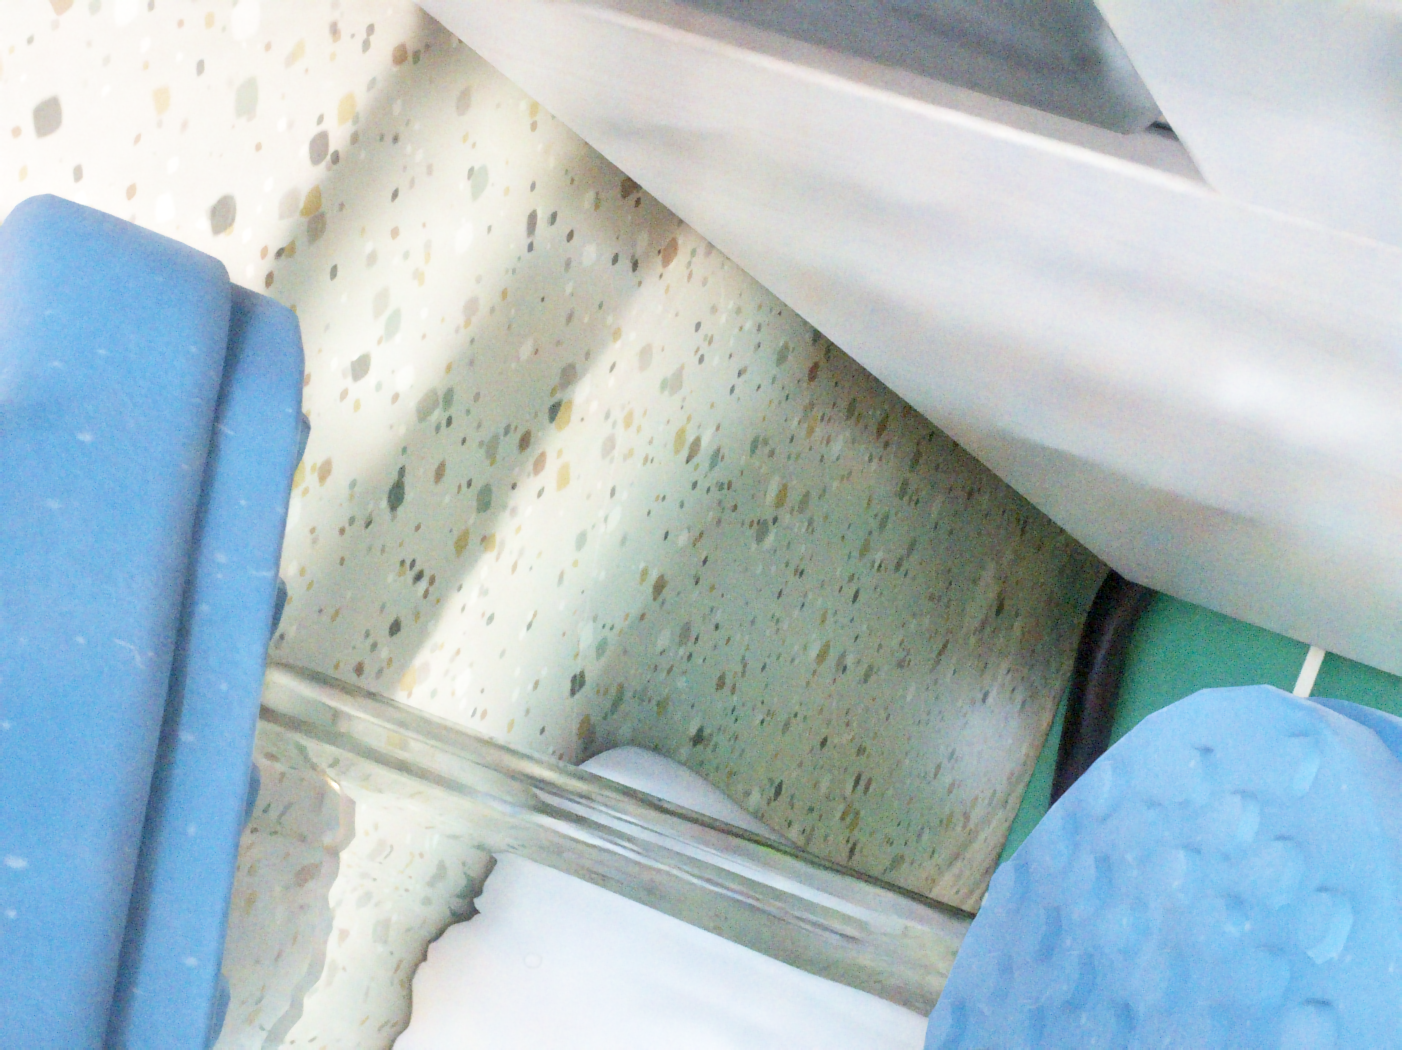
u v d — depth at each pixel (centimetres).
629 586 34.5
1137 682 52.4
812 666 40.9
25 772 8.5
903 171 22.8
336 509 27.9
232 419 10.0
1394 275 19.8
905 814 47.0
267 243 25.4
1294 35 15.4
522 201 29.1
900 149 22.0
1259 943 12.1
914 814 47.4
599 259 31.0
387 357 27.8
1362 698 51.0
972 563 45.8
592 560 33.4
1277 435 28.3
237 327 10.4
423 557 29.8
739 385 35.4
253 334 10.5
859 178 23.8
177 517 9.5
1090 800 13.7
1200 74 16.8
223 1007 8.6
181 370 10.0
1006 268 25.2
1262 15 15.2
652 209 31.8
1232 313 23.3
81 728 8.7
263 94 24.6
